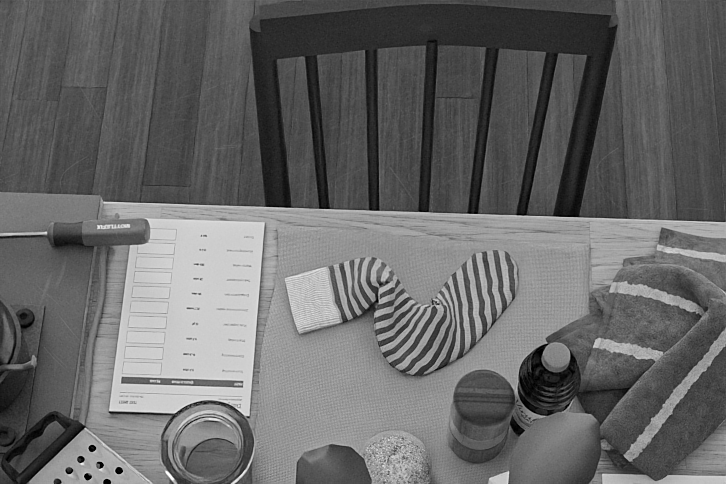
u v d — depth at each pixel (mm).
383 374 1378
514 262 1429
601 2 1431
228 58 2447
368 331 1398
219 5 2499
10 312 1285
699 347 1314
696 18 2490
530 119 2392
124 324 1399
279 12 1424
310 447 1342
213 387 1368
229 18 2486
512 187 2331
